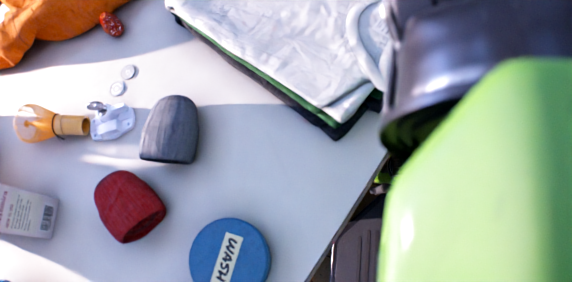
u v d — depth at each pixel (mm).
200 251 490
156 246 535
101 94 625
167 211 547
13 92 664
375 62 510
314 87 508
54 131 586
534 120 112
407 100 165
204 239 493
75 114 623
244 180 541
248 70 572
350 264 1063
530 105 114
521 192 108
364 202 1353
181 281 515
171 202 550
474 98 127
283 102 563
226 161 553
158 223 543
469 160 122
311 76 514
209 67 602
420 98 158
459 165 125
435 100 151
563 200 104
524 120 113
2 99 664
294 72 519
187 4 574
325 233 502
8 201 492
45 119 580
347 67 512
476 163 120
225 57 586
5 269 566
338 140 534
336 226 502
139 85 616
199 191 547
